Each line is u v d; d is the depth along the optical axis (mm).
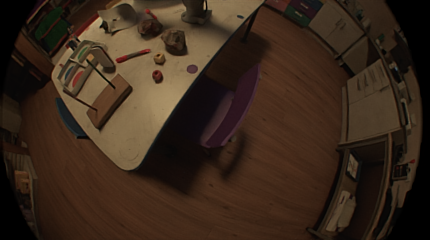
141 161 273
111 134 277
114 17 336
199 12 368
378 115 516
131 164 267
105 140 271
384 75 425
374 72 588
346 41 1015
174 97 319
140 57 340
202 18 373
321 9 927
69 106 273
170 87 324
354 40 879
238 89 482
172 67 340
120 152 270
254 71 399
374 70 585
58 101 284
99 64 322
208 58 359
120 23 360
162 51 352
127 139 280
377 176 504
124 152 271
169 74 333
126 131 284
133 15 365
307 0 938
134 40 357
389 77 348
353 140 796
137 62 335
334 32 1072
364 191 606
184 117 579
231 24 416
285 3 1217
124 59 328
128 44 350
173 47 334
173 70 338
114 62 328
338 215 574
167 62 343
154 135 291
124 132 283
